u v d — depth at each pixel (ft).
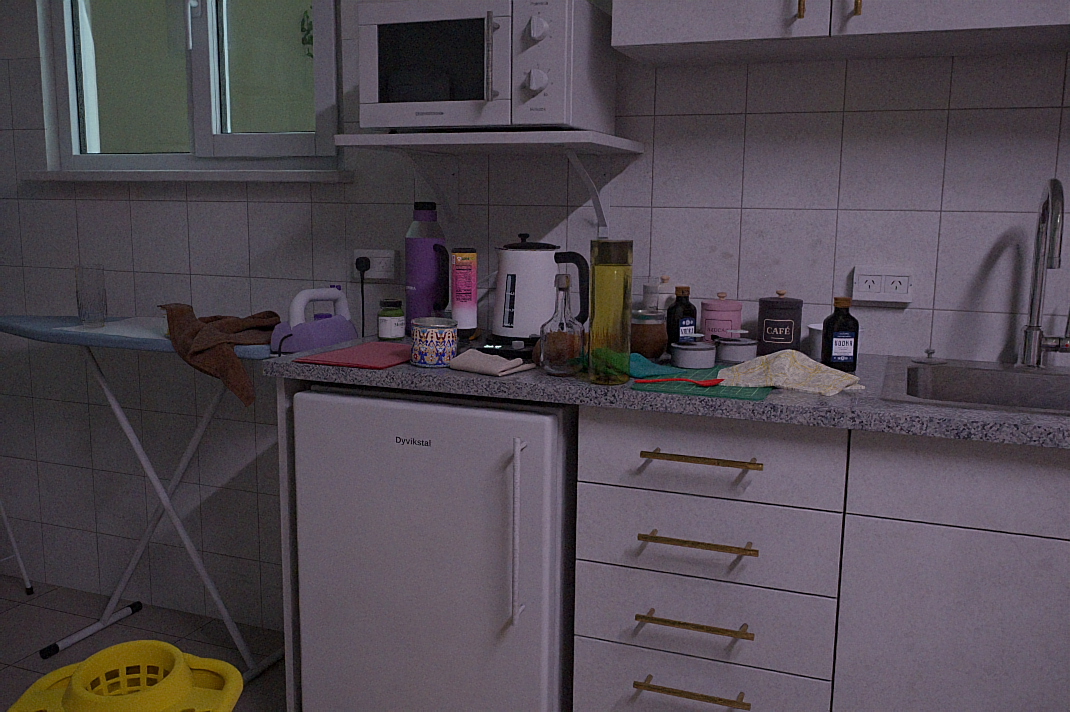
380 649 6.041
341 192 7.971
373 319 8.035
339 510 6.002
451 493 5.692
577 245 7.291
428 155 7.634
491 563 5.661
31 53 8.966
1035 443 4.490
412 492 5.789
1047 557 4.663
